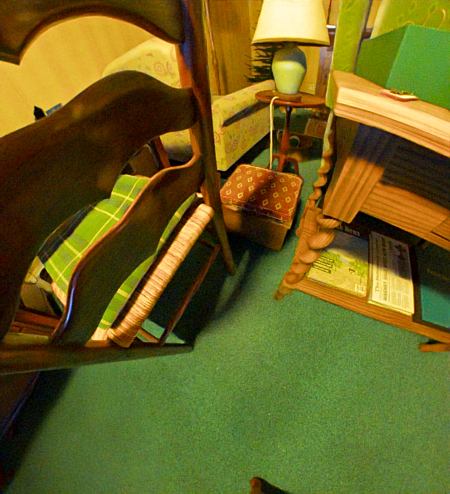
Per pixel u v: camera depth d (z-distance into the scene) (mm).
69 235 332
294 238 827
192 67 148
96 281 145
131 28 582
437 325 281
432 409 259
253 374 521
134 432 396
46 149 65
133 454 339
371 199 162
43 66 376
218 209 398
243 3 1128
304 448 320
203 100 190
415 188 116
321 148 1296
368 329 524
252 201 606
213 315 673
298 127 1585
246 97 724
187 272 799
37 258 704
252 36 1580
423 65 73
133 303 272
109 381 522
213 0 849
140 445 365
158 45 359
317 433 344
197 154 267
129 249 173
